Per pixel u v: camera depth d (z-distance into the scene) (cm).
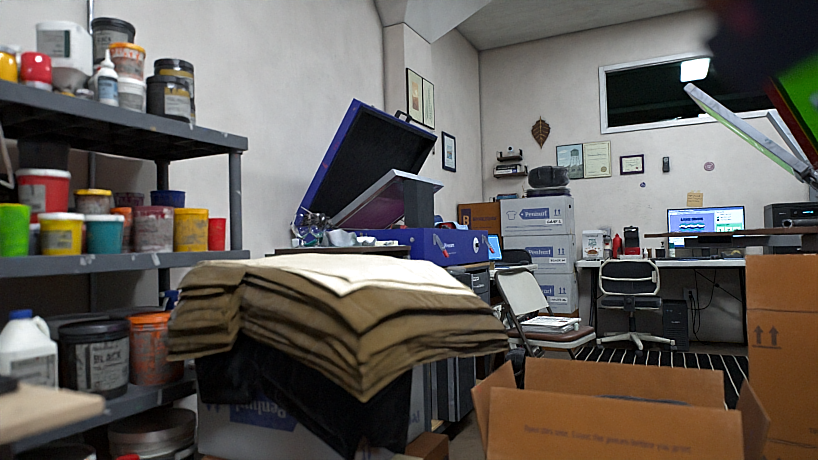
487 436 127.6
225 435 142.6
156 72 162.3
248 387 134.2
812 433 137.2
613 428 114.1
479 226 469.4
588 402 117.8
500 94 543.7
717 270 454.4
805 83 181.2
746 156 445.4
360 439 120.4
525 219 447.2
